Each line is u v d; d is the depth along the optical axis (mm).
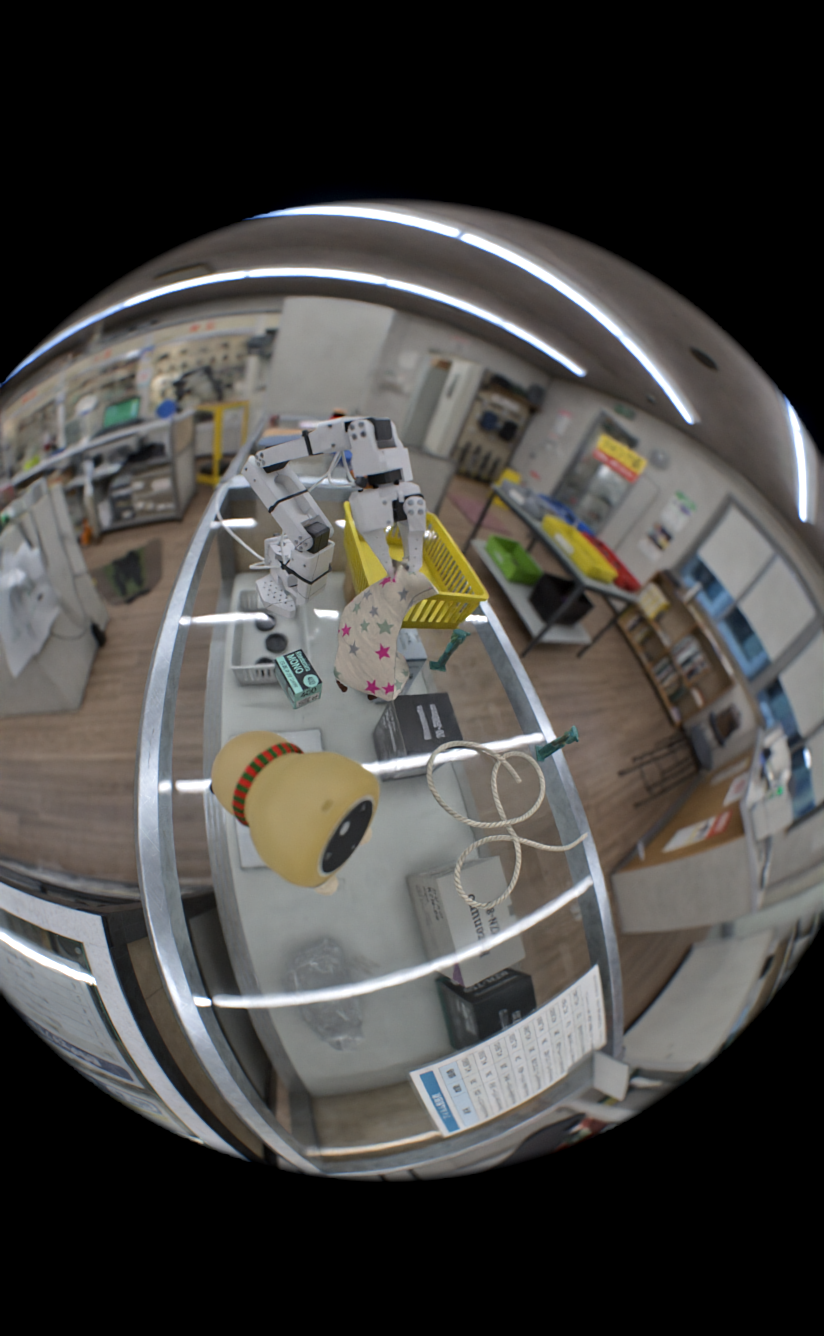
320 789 198
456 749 551
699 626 1881
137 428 1041
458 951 356
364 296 1312
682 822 1231
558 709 1790
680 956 891
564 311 593
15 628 481
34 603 565
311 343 840
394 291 1092
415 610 432
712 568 1683
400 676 403
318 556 346
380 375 2600
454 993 357
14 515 377
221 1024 253
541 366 2332
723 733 1275
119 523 1617
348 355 961
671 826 1309
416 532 276
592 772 1595
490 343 2127
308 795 194
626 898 1083
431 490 1984
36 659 647
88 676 1078
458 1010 335
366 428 195
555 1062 134
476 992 339
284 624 812
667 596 2247
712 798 1193
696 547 1798
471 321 1568
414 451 1675
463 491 3675
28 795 655
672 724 2168
